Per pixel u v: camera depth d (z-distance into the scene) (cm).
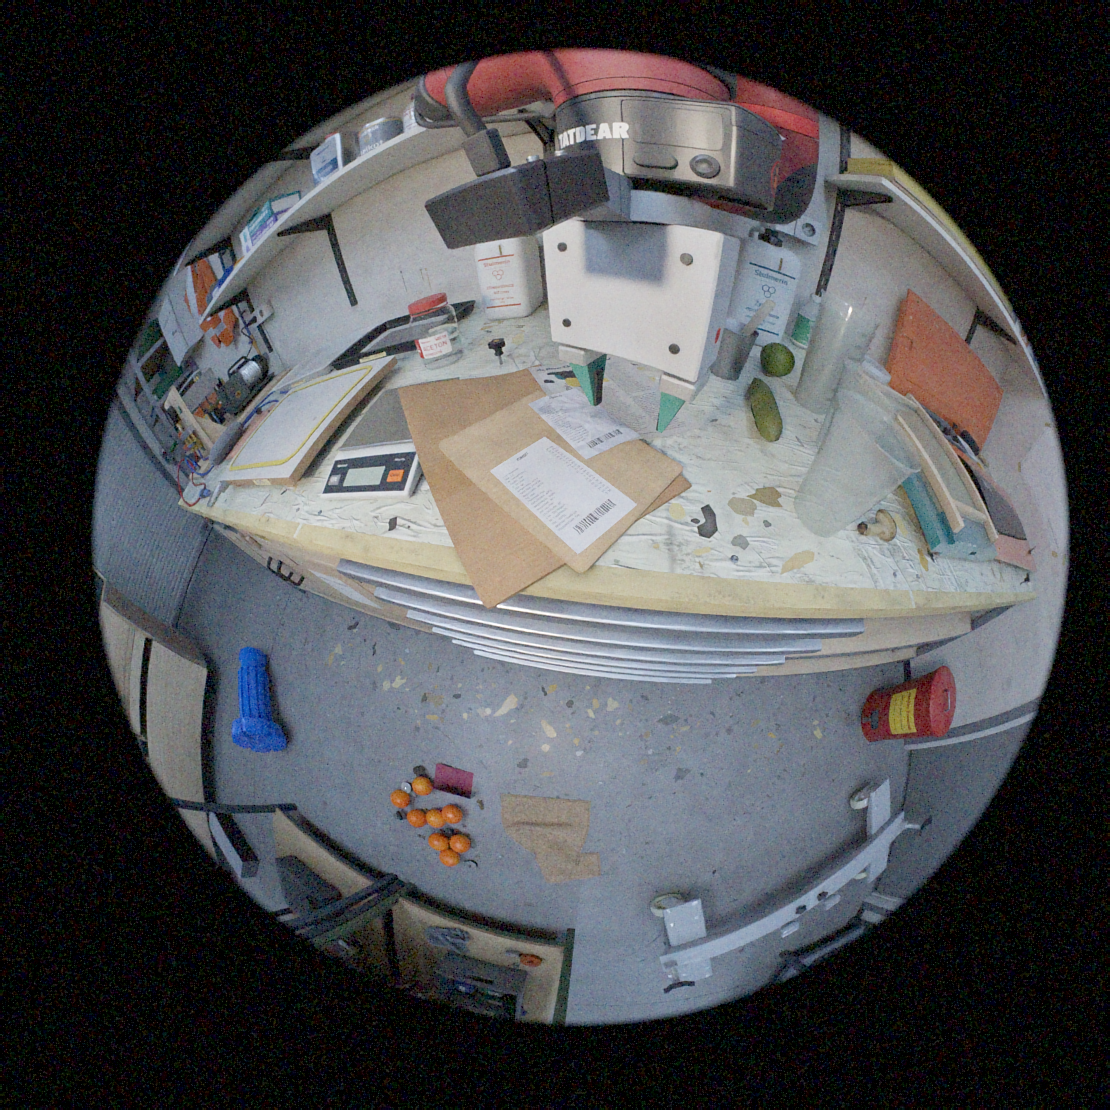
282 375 65.4
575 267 12.1
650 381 37.2
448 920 32.8
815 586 21.3
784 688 89.4
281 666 92.5
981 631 36.4
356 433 30.5
